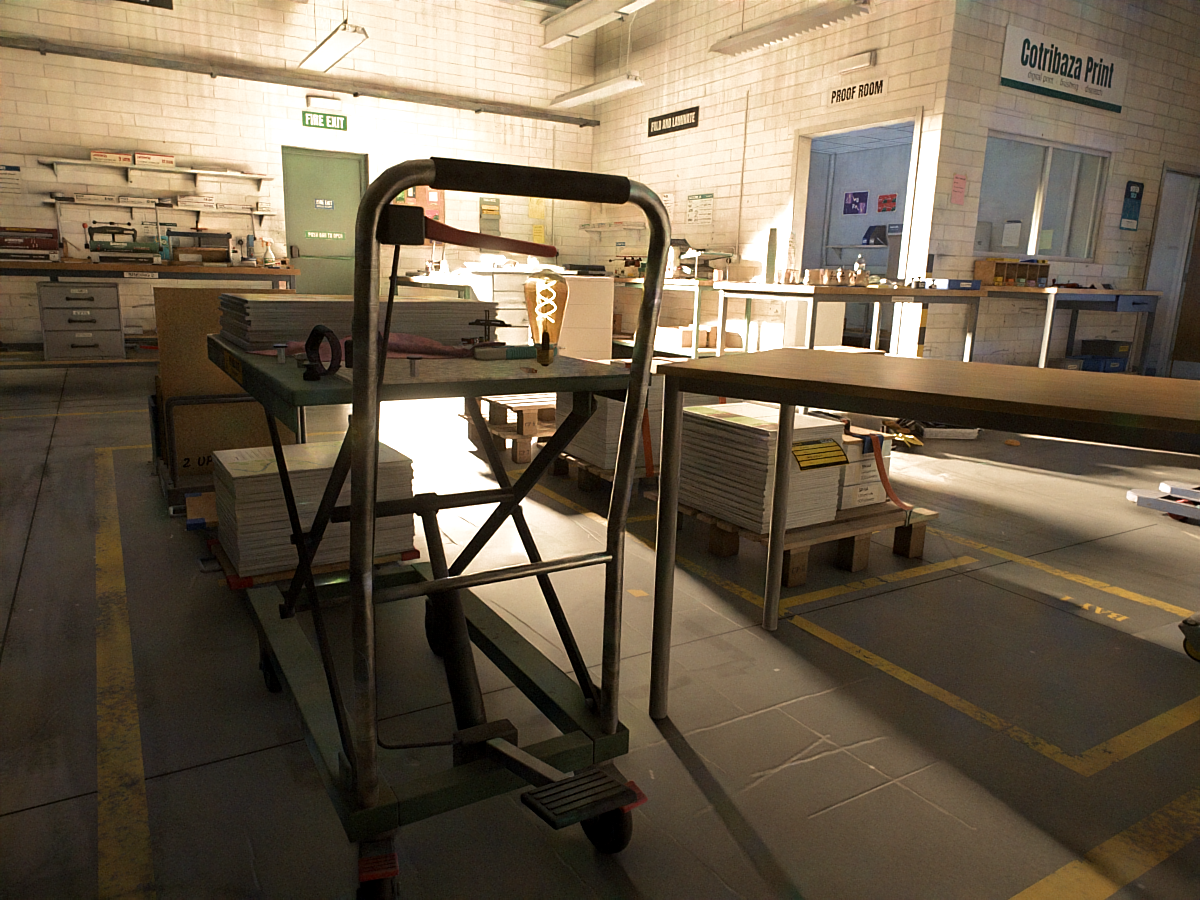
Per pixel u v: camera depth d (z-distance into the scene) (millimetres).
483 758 1180
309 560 1365
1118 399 1230
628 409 1110
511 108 9203
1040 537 2954
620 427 3175
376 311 877
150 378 6261
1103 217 7231
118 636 1957
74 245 7522
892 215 11203
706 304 8386
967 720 1697
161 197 7797
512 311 6323
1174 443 1085
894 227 10453
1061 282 7066
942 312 6339
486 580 1086
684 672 1866
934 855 1293
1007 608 2294
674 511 1573
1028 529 3047
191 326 2965
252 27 7899
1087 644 2077
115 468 3534
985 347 6705
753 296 5121
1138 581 2538
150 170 7611
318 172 8620
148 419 4645
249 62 7945
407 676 1810
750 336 7861
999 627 2164
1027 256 6811
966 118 6036
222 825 1313
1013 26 6077
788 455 2002
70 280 7560
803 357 1746
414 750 1533
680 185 8583
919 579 2498
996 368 1637
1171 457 4447
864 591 2388
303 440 3083
